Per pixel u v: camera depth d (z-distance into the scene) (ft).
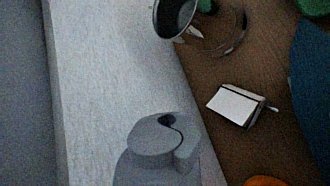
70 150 0.524
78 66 0.671
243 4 0.834
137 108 0.781
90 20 0.826
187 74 1.179
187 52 1.167
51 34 0.761
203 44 0.739
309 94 0.539
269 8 0.744
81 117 0.590
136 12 1.149
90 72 0.696
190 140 0.328
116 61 0.822
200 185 0.278
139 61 0.940
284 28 0.704
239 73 0.870
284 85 0.713
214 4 0.595
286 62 0.703
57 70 0.633
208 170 0.924
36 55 1.099
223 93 0.802
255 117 0.754
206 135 1.061
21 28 1.026
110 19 0.932
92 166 0.545
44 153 0.916
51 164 0.953
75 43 0.709
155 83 0.949
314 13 0.612
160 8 0.721
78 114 0.588
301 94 0.558
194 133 0.361
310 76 0.531
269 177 0.758
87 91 0.649
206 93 1.053
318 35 0.511
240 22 0.775
